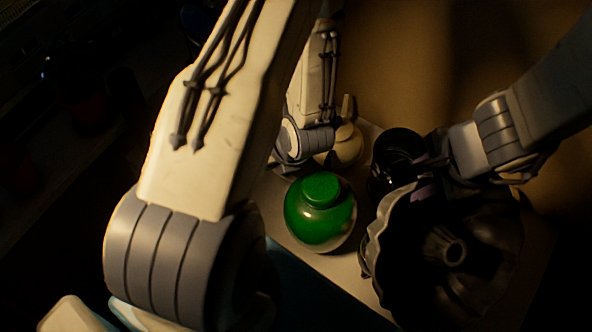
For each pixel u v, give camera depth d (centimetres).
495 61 75.2
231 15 34.4
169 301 29.5
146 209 30.6
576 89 22.9
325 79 56.0
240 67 33.0
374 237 59.4
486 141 37.1
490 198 67.5
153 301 30.1
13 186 88.3
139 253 29.5
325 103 58.7
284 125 63.4
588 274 98.1
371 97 104.9
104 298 160.9
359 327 40.6
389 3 80.8
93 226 137.6
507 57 72.8
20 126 105.5
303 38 39.6
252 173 33.2
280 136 65.5
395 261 70.5
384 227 59.3
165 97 138.6
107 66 115.6
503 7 66.0
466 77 82.5
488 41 73.1
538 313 126.1
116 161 133.3
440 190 49.6
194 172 30.9
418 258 68.1
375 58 94.4
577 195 83.9
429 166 44.3
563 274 105.0
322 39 51.0
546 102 26.7
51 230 121.3
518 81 29.7
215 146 30.7
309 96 56.8
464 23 73.6
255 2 34.8
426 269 71.3
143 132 100.6
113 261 30.0
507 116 34.9
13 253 111.2
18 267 115.0
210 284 28.9
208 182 30.6
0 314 104.2
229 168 30.4
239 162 30.6
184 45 118.3
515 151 34.6
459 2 70.9
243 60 33.4
